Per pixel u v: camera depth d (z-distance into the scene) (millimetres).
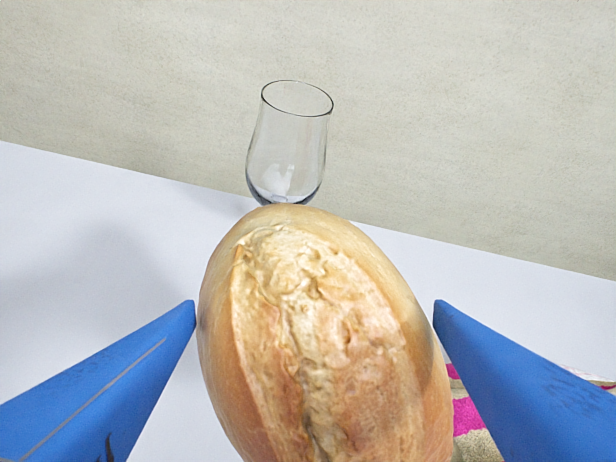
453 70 518
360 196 681
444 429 146
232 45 529
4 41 561
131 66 565
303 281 144
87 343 346
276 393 133
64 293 376
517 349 113
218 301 147
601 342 457
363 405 132
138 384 107
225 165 668
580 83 512
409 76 530
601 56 487
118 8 513
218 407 147
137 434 107
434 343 155
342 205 700
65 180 483
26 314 354
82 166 506
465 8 468
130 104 608
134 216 462
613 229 668
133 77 577
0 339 335
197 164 673
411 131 586
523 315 464
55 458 75
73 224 437
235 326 138
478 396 114
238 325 138
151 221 461
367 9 480
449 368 361
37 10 526
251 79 558
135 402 105
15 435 78
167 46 540
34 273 385
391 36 498
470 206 669
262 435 133
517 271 517
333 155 630
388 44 505
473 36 488
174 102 597
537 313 471
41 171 486
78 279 389
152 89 586
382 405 134
